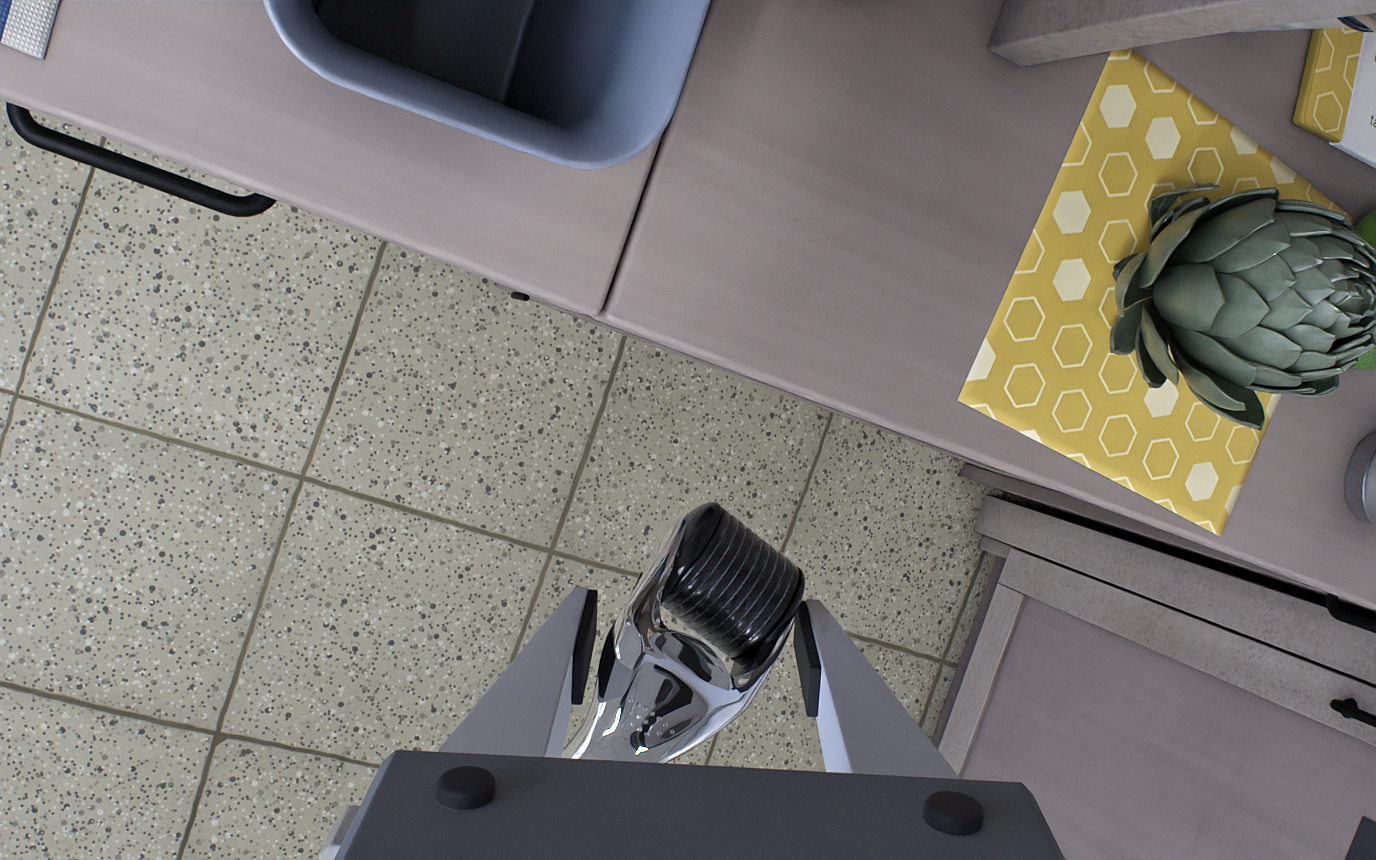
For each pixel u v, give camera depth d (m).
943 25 0.591
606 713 0.223
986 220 0.617
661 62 0.403
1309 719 1.186
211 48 0.478
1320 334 0.553
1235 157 0.667
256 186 0.493
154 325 1.298
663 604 0.235
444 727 1.483
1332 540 0.741
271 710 1.405
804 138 0.574
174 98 0.476
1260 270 0.563
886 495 1.659
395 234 0.514
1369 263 0.569
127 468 1.310
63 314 1.264
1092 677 1.456
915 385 0.617
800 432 1.596
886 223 0.596
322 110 0.496
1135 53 0.633
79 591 1.311
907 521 1.677
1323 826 1.134
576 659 0.218
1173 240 0.579
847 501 1.638
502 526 1.470
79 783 1.340
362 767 1.454
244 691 1.391
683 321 0.566
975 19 0.597
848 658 0.219
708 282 0.568
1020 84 0.611
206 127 0.481
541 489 1.480
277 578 1.385
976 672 1.625
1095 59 0.625
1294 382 0.578
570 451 1.486
